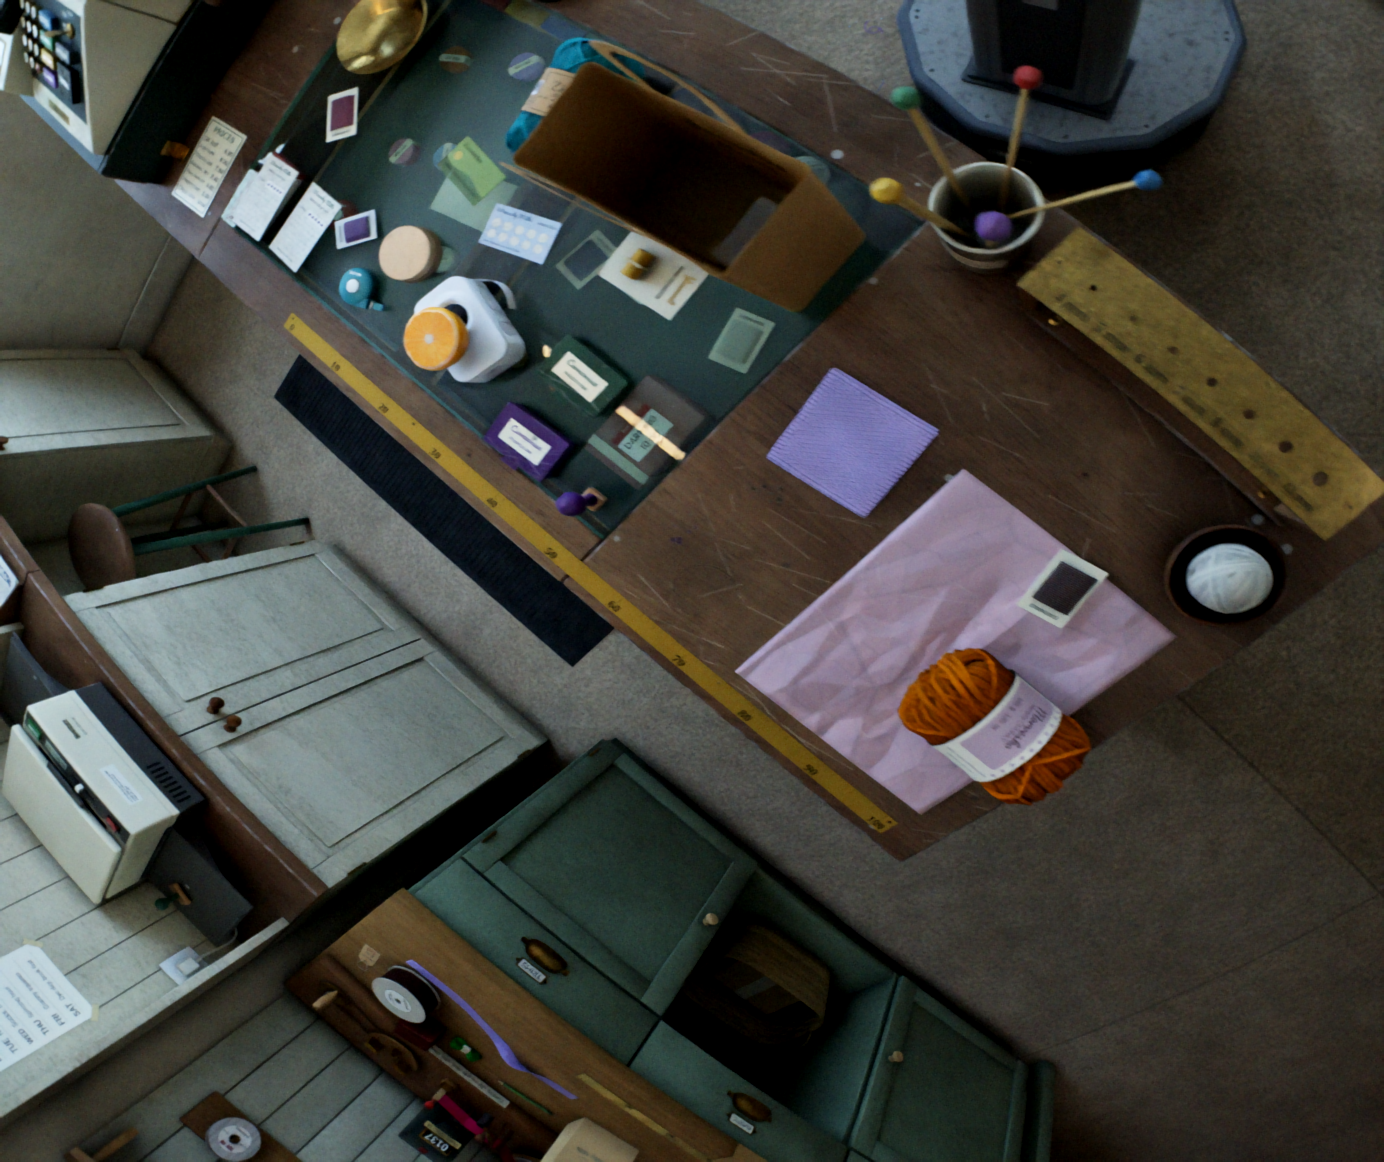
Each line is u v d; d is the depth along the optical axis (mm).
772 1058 1834
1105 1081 1811
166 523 2320
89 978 1209
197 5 749
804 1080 1628
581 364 789
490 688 2161
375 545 2178
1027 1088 1682
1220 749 1510
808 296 695
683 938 1536
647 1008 1344
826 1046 1718
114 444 1887
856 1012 1782
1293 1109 1617
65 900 1300
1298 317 1248
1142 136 1060
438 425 895
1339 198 1150
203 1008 1322
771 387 746
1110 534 670
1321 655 1387
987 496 702
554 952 1304
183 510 2127
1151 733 1559
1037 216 519
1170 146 1134
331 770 1566
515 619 2067
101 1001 1188
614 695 2019
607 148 616
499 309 819
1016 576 711
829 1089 1523
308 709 1660
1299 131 1138
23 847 1322
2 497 1693
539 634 2048
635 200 718
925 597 748
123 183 1001
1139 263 1332
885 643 774
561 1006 1242
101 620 1468
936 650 757
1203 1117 1727
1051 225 616
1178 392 531
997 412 679
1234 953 1596
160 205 980
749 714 850
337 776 1563
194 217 959
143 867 1363
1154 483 645
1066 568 684
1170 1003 1687
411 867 1941
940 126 1311
